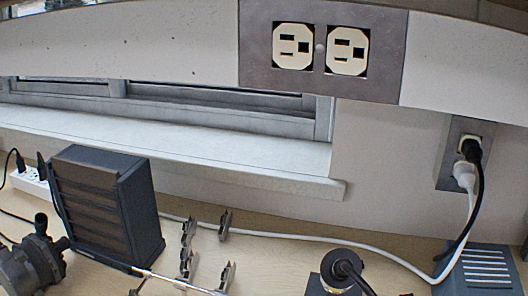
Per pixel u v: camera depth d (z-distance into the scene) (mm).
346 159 543
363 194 559
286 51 249
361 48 233
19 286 359
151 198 478
